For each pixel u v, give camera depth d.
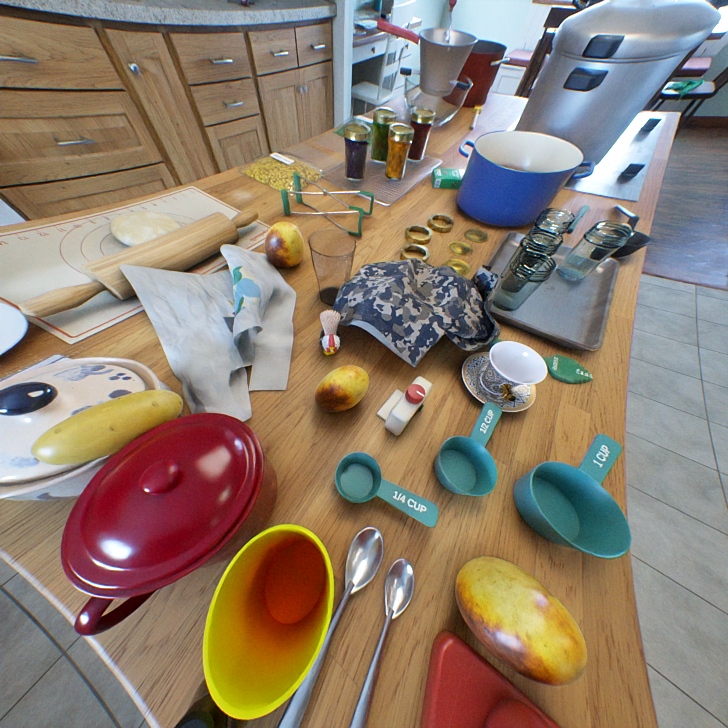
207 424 0.251
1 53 1.269
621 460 0.404
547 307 0.586
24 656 0.911
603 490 0.328
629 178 0.959
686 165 3.497
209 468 0.220
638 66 0.779
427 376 0.456
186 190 0.713
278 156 0.808
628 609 0.314
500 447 0.395
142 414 0.249
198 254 0.535
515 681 0.274
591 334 0.534
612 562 0.334
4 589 0.979
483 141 0.786
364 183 0.824
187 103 1.708
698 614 1.105
